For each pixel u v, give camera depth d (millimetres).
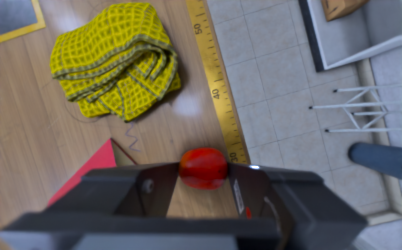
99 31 110
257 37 1029
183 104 153
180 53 150
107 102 138
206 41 148
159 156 157
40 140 162
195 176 106
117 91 140
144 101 132
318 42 915
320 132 1041
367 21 873
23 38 157
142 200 51
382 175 1036
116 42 109
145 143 157
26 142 163
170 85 131
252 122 1059
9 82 160
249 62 1039
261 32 1026
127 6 108
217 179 106
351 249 941
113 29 107
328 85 1023
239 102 1056
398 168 750
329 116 1032
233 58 1043
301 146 1052
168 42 103
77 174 156
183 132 154
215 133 153
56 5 154
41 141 162
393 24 770
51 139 161
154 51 110
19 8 155
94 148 160
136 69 122
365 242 894
